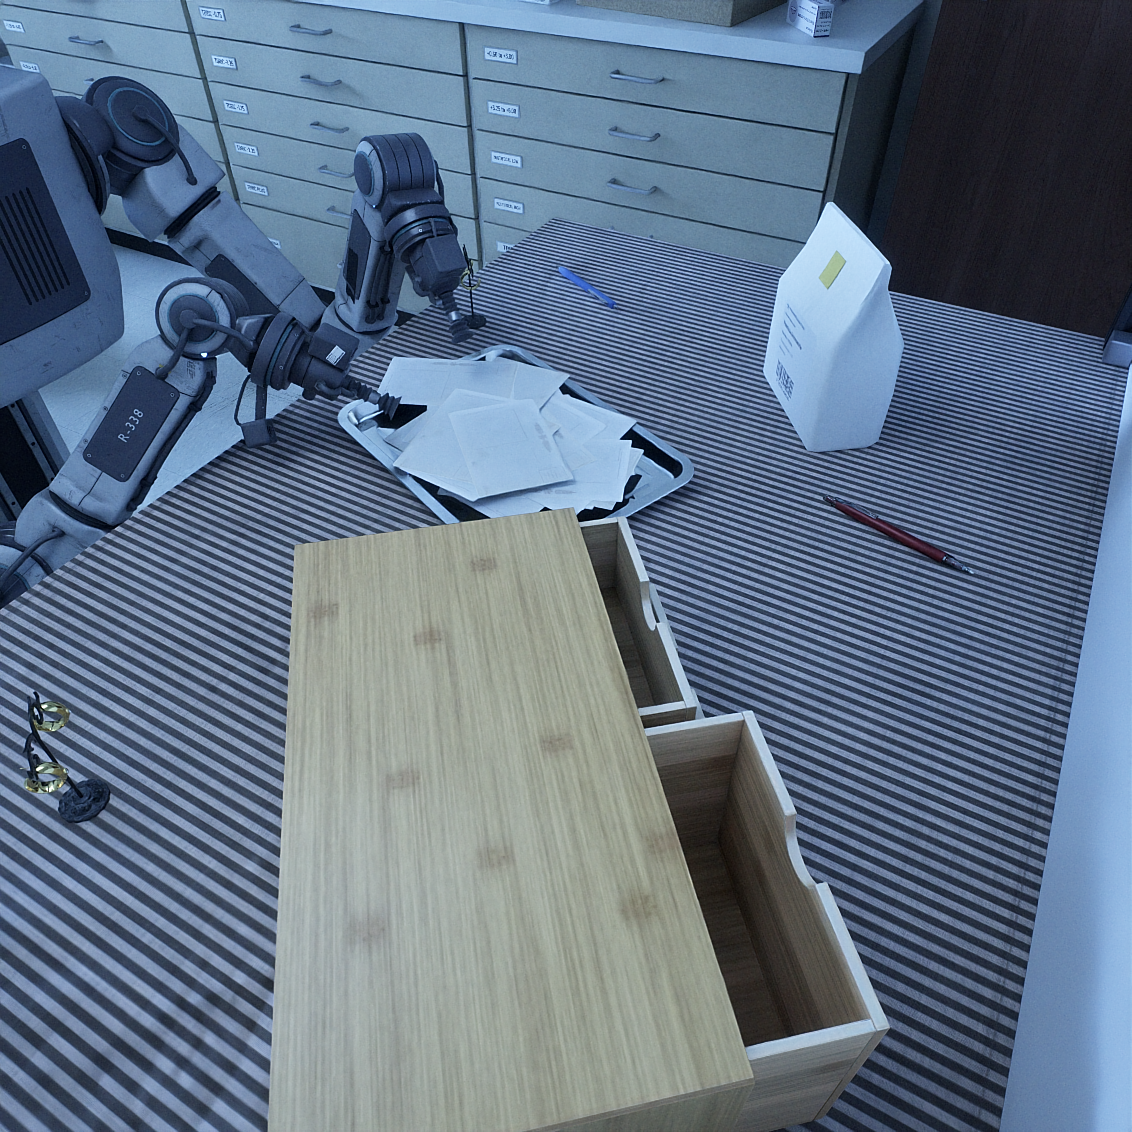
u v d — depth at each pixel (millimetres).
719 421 877
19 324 877
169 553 740
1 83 818
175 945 499
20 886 525
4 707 623
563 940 357
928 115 1822
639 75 1738
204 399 768
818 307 791
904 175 1916
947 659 649
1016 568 719
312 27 2041
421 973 348
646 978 346
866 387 791
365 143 835
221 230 1003
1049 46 1653
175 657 656
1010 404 896
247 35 2147
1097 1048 351
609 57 1745
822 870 529
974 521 763
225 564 730
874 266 726
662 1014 336
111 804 565
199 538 754
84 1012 473
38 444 1149
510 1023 334
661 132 1787
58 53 2522
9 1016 471
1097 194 1761
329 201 2353
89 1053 458
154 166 956
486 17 1801
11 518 1150
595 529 559
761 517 769
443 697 448
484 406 868
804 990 413
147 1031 465
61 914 512
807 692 627
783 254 1820
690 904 367
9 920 510
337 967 350
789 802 410
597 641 475
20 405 1108
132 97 932
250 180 2450
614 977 346
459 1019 335
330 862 382
